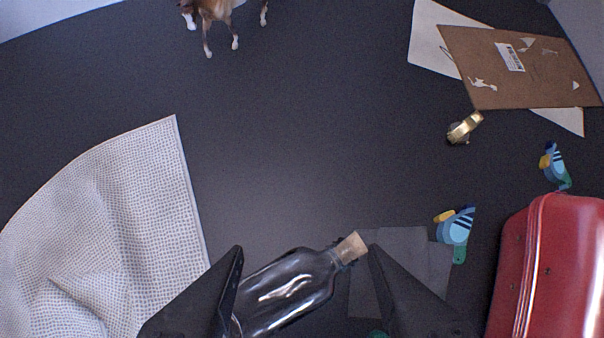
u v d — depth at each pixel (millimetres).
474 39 462
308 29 460
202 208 357
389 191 366
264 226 350
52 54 460
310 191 365
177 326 96
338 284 327
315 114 402
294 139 389
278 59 436
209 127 395
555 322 178
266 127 395
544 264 217
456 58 440
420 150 386
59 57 456
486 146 389
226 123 397
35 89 430
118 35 467
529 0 536
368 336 303
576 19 460
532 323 202
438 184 369
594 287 157
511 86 426
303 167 376
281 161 379
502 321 248
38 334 249
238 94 414
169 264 329
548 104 417
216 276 130
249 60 436
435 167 377
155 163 374
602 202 182
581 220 189
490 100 414
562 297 181
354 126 397
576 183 369
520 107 412
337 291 324
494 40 465
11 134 396
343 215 355
